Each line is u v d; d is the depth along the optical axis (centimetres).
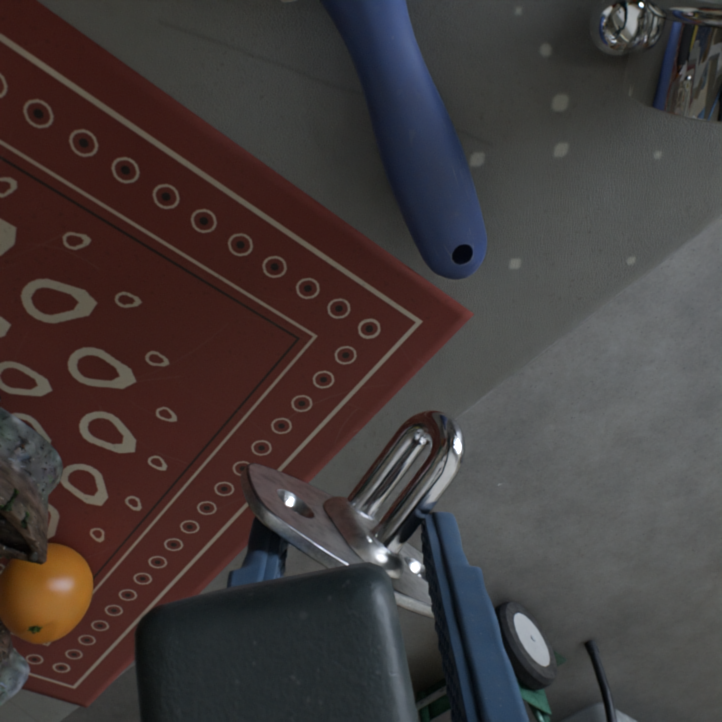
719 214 31.1
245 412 35.2
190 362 33.2
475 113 27.6
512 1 25.4
